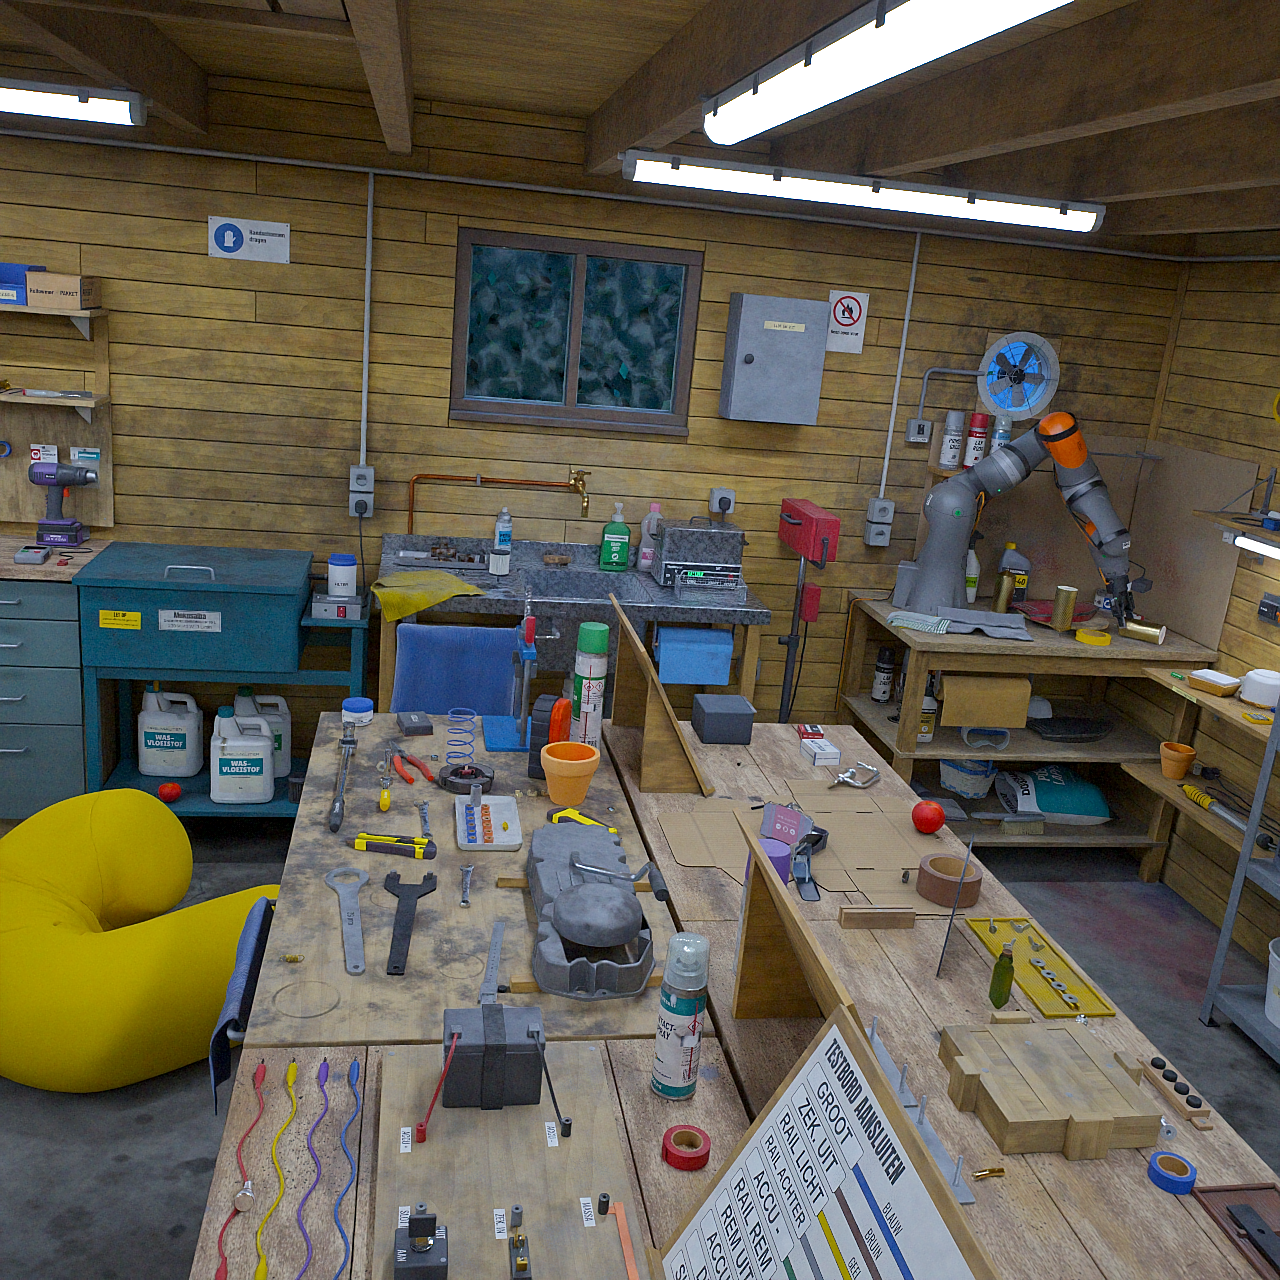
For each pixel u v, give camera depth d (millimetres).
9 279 3584
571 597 4040
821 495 4237
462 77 3203
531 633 2418
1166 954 3709
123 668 3482
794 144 3621
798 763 2560
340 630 4078
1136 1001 3429
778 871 1666
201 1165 2480
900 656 4465
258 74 3474
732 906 1926
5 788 3613
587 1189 1265
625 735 2628
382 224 3743
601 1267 1165
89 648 3432
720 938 1826
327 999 1581
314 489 3934
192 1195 2398
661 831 2172
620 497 4116
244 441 3855
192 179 3617
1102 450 4363
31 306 3430
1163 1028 3306
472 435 3973
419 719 2545
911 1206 932
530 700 4267
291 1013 1544
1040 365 4321
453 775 2299
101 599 3400
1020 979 1783
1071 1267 1243
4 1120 2552
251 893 2929
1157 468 4314
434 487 3999
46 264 3613
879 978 1756
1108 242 4158
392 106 2605
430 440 3954
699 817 2239
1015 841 4037
